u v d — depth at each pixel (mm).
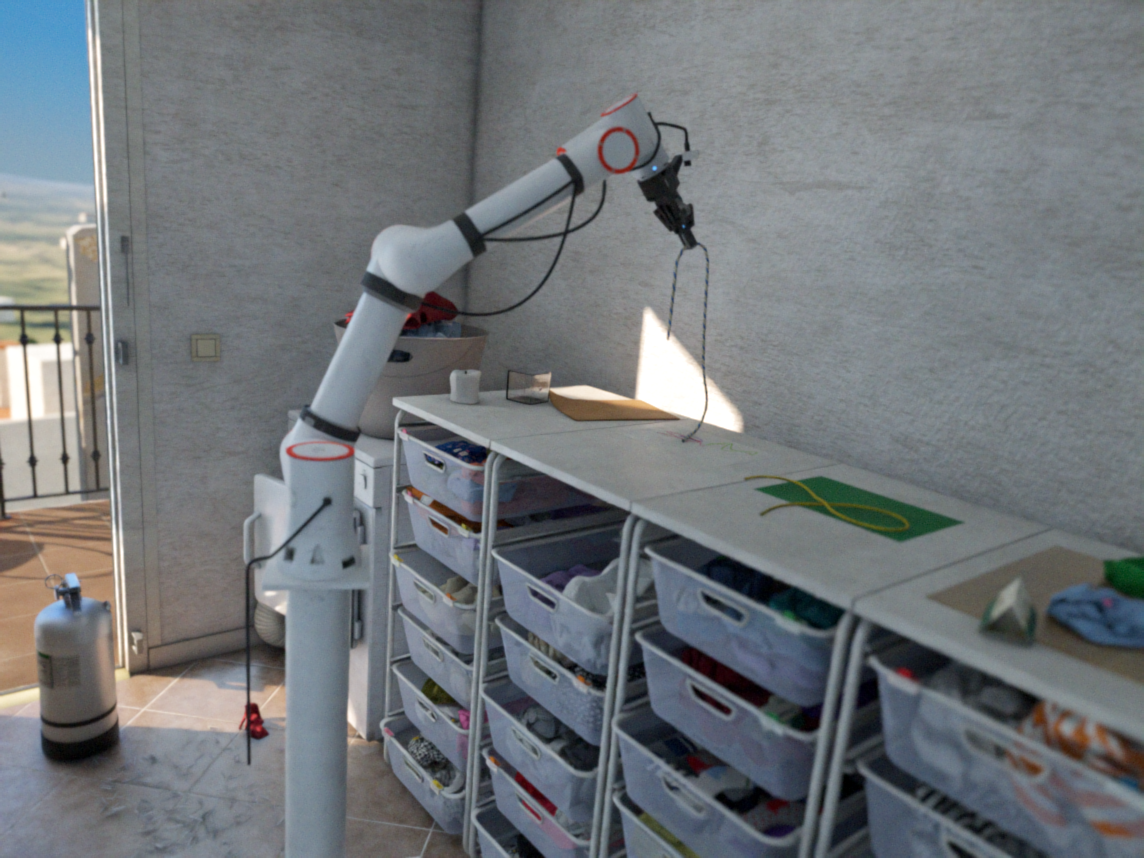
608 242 2496
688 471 1643
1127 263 1470
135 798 2138
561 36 2579
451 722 1985
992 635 1037
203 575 2757
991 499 1688
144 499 2584
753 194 2074
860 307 1876
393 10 2705
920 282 1763
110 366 2469
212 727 2449
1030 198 1583
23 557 3442
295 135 2609
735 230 2127
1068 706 914
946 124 1693
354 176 2754
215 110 2454
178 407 2585
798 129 1959
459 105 2924
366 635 2349
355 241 2808
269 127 2556
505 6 2783
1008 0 1582
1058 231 1551
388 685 2245
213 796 2169
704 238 2208
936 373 1754
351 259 2814
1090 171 1502
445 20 2820
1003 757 1041
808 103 1933
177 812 2102
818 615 1261
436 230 1453
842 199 1887
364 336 1567
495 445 1736
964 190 1676
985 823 1107
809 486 1611
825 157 1911
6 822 2021
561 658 1764
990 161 1633
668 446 1821
